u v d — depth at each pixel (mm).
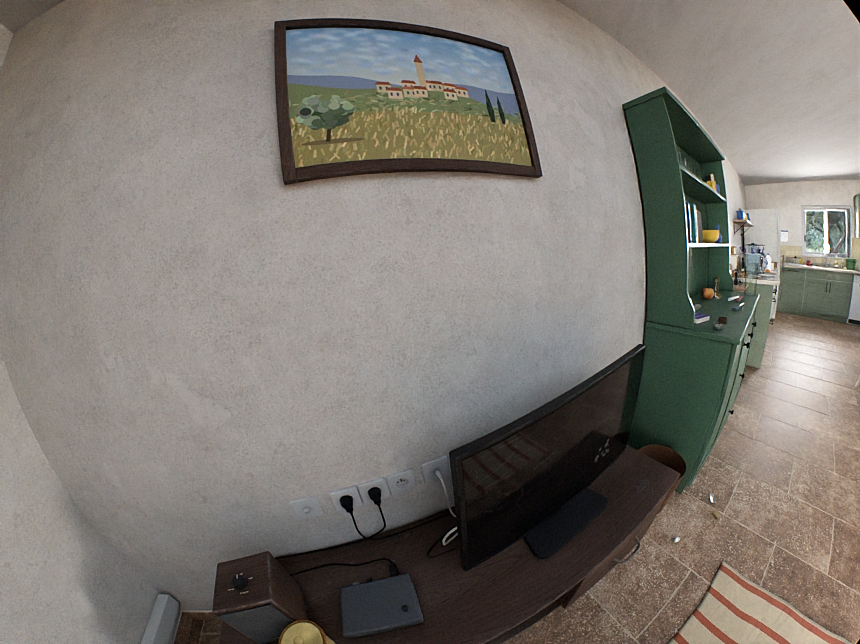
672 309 833
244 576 370
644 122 673
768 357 1328
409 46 449
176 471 475
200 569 528
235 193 430
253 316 493
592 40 629
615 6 464
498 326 690
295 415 559
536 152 606
